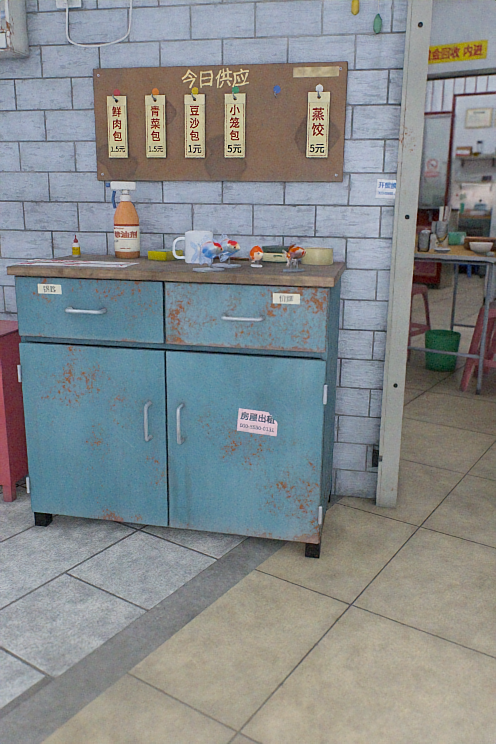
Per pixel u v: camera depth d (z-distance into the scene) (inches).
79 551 75.15
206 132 81.52
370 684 55.02
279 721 51.02
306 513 72.39
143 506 76.37
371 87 76.96
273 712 51.90
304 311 67.07
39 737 49.23
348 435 87.69
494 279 211.32
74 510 78.43
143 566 72.23
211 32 79.09
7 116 86.72
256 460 72.09
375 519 83.42
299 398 69.40
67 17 81.00
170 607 65.02
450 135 282.34
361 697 53.57
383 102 77.09
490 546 77.21
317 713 51.85
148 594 67.15
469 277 347.83
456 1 222.51
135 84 81.87
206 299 68.87
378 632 61.64
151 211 85.84
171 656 58.11
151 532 79.59
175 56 80.60
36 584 68.69
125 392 73.35
